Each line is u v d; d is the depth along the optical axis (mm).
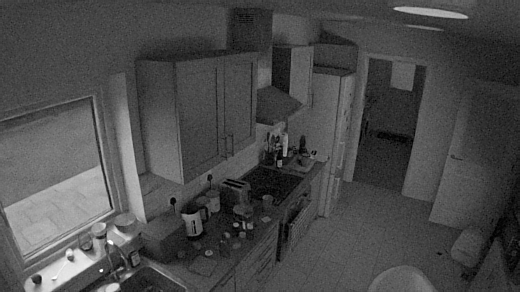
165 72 1480
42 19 1067
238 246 1922
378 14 2007
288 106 2486
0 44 931
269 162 3140
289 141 3654
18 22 974
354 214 3834
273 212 2361
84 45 1290
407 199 4149
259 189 2686
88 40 1302
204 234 2018
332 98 3208
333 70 3493
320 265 2962
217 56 1719
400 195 4262
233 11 2282
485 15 1034
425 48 3509
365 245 3238
